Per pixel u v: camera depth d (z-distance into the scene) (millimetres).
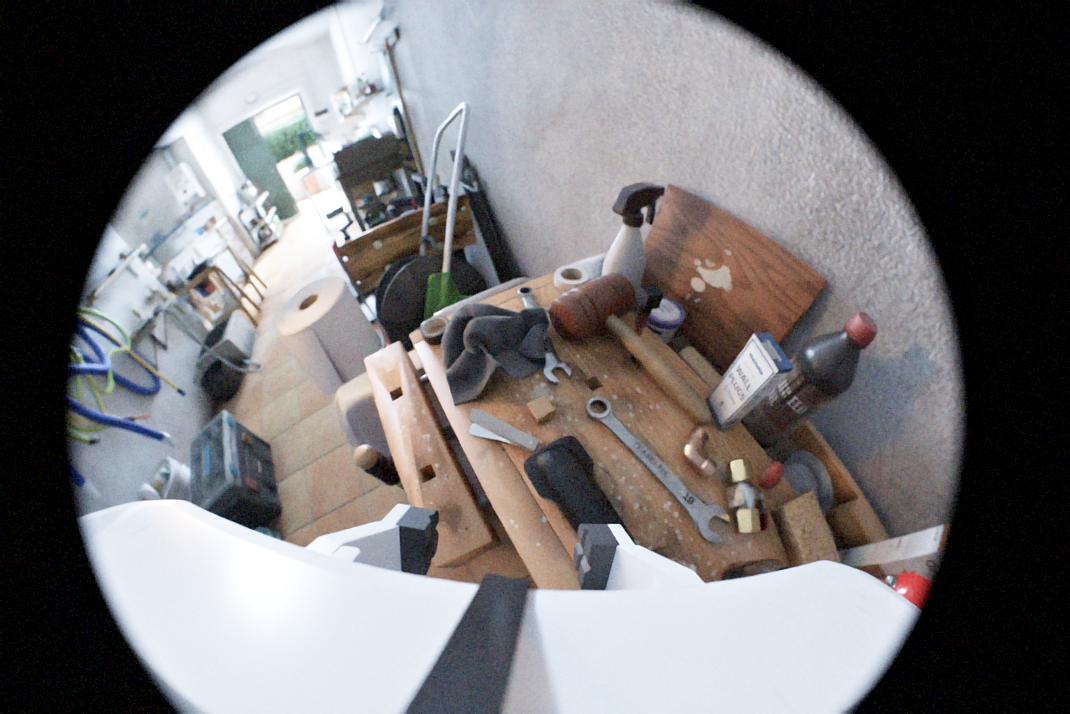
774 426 303
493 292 655
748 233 298
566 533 297
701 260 384
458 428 373
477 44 444
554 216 722
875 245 154
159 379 1090
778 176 215
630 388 378
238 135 2246
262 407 1577
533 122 535
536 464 324
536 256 950
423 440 369
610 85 314
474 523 312
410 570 82
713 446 325
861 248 172
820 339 216
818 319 273
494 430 327
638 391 375
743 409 286
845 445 291
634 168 412
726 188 293
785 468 314
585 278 474
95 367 496
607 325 395
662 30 175
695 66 191
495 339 388
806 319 291
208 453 986
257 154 2695
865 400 242
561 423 363
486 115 659
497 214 1021
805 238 234
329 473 1296
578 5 211
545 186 669
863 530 222
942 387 127
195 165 1678
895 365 185
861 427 257
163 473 826
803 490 312
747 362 261
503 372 410
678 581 60
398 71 913
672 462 322
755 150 218
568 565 281
